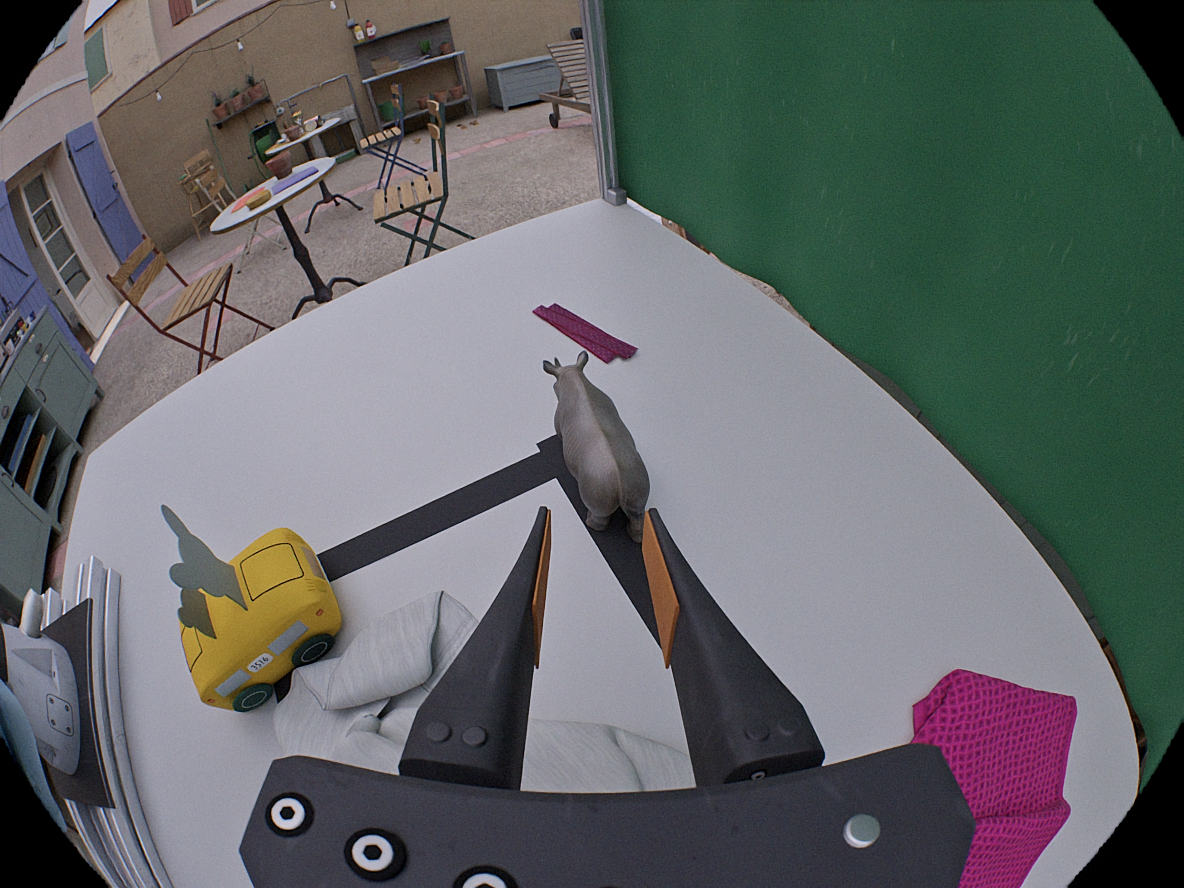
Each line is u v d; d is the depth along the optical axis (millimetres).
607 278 424
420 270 481
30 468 1238
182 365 2000
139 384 1992
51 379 1439
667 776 161
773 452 283
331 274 2295
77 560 269
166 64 2317
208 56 2621
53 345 1474
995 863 84
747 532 251
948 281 227
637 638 221
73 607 188
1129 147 61
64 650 159
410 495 291
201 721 189
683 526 258
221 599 189
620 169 524
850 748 167
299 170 1511
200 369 1613
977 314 213
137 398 1896
